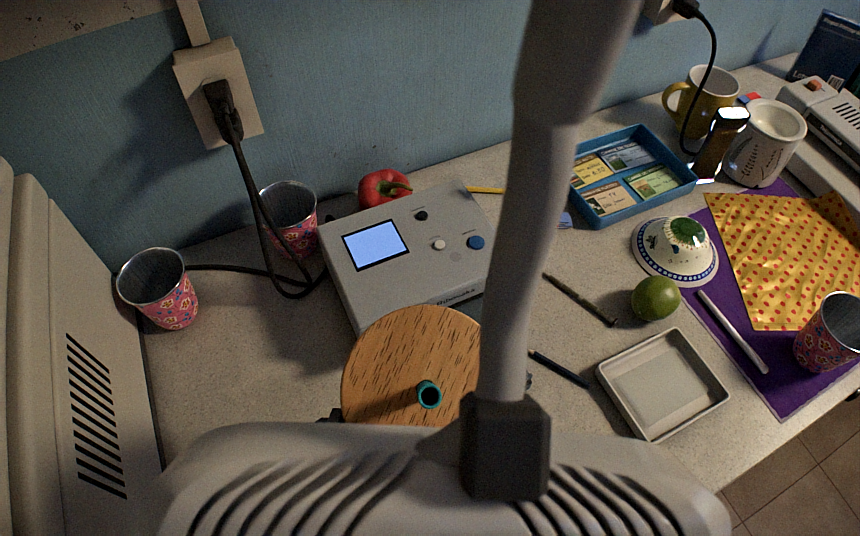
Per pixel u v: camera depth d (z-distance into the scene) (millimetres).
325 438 80
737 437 586
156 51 521
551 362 635
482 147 874
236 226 762
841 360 578
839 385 622
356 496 70
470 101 780
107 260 697
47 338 399
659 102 952
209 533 67
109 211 640
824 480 1253
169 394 611
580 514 69
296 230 662
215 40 538
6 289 379
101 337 514
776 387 621
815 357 602
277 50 584
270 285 705
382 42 637
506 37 717
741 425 594
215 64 525
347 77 653
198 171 659
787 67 1042
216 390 616
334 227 654
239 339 657
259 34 560
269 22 554
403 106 730
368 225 657
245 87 561
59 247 484
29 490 302
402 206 676
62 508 332
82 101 521
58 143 541
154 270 647
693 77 860
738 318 680
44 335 395
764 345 656
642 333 668
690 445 581
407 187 706
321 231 650
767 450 576
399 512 68
